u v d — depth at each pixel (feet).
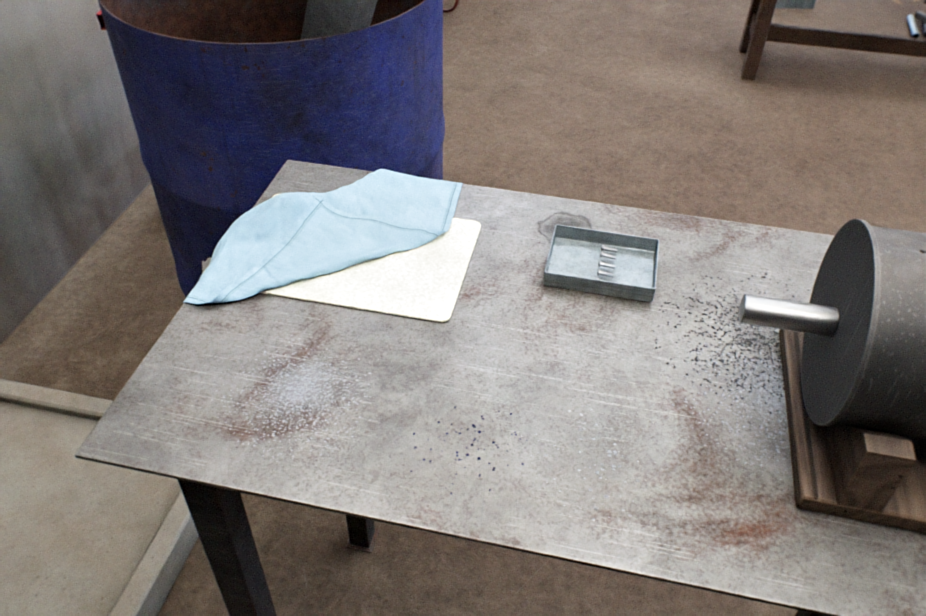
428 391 2.506
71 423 5.473
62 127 6.590
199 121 4.062
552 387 2.524
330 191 3.243
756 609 4.749
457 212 3.213
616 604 4.762
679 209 7.760
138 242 7.276
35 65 6.175
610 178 8.147
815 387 2.269
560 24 10.946
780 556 2.096
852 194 7.987
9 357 6.195
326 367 2.576
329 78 3.943
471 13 11.185
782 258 3.020
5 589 4.577
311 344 2.652
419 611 4.715
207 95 3.940
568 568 4.931
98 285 6.831
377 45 3.985
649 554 2.096
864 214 7.736
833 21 11.132
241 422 2.405
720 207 7.793
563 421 2.423
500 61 10.087
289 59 3.814
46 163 6.472
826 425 2.140
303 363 2.588
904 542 2.131
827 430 2.324
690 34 10.756
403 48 4.131
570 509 2.194
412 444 2.352
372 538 5.050
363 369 2.572
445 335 2.691
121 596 4.478
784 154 8.529
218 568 2.966
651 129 8.884
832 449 2.254
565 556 2.089
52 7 6.254
